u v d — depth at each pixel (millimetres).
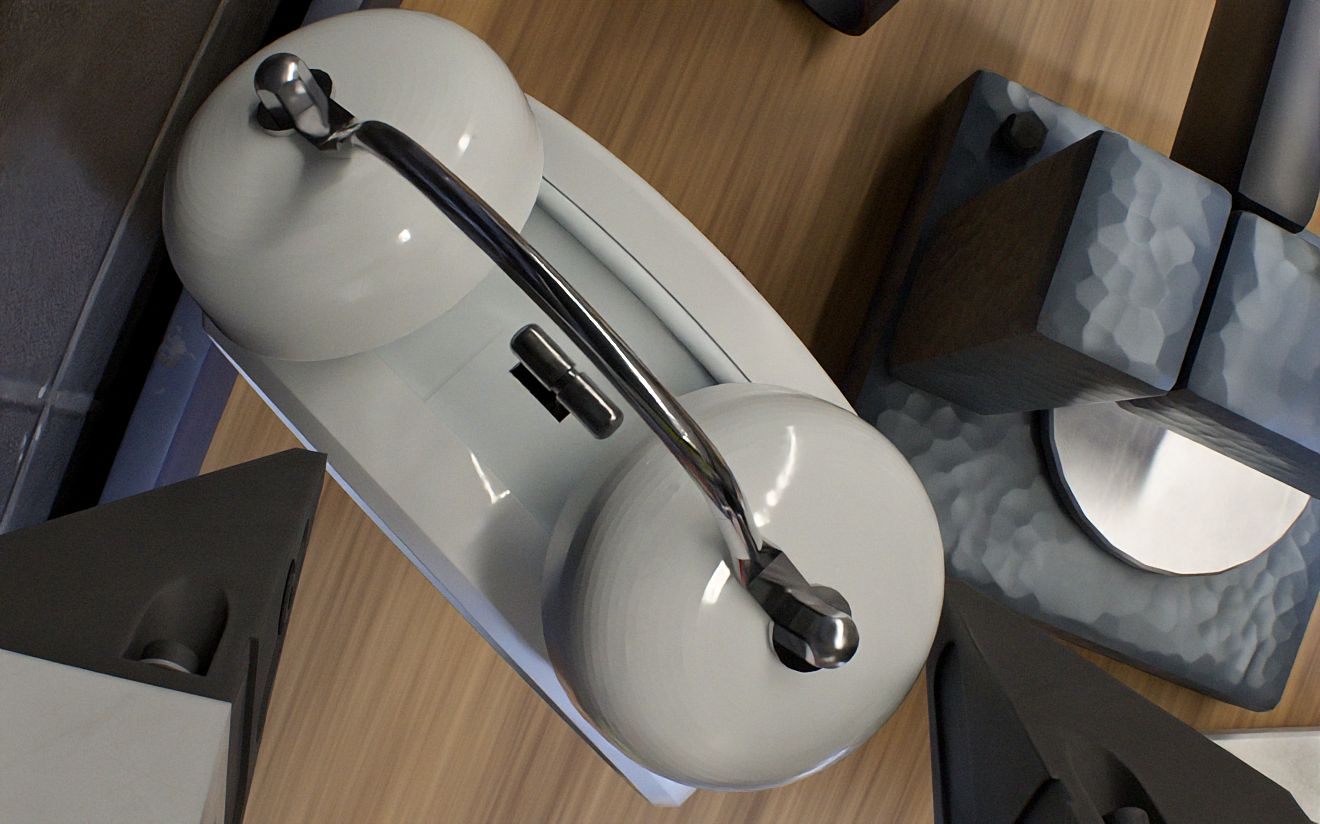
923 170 393
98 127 265
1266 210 279
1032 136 372
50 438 315
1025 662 172
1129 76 411
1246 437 281
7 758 109
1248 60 290
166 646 127
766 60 399
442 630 386
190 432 346
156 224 334
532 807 387
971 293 313
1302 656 412
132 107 281
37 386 291
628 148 395
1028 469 375
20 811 106
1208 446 304
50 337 288
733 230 397
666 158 396
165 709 118
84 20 234
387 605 384
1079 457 368
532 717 387
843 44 402
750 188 398
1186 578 379
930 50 405
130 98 277
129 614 132
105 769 112
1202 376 269
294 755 380
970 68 406
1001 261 300
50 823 106
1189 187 270
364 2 340
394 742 383
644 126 395
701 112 397
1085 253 267
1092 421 369
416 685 384
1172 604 378
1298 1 280
